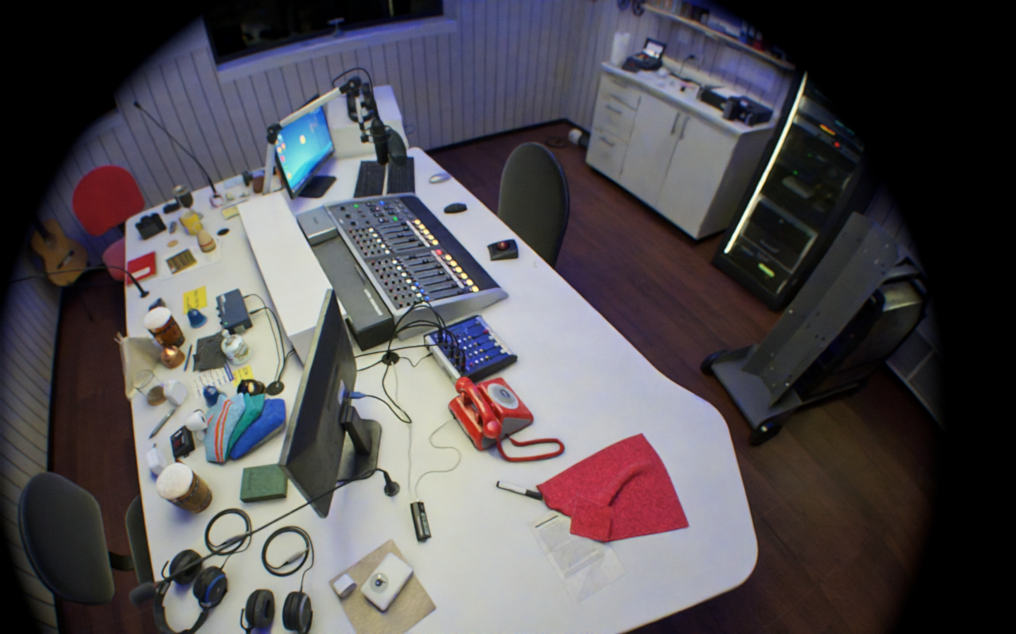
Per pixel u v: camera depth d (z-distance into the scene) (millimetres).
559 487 1206
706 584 1055
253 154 3046
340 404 1077
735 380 2211
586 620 1017
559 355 1479
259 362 1474
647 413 1345
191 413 1358
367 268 1561
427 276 1586
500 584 1067
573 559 1099
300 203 2041
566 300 1631
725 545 1109
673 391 1392
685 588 1052
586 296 2747
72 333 2654
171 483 1063
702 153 2597
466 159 3775
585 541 1124
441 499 1193
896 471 2026
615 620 1015
